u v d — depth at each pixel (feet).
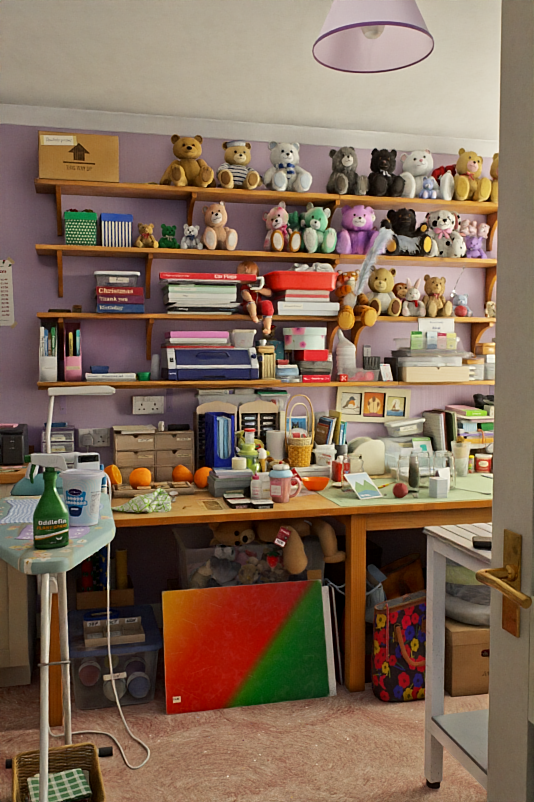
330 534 9.860
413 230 12.289
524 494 3.524
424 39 6.331
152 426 11.673
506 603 3.659
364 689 9.944
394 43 6.601
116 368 11.894
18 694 9.870
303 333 11.828
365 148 12.647
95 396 11.843
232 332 11.727
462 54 9.357
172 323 12.061
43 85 10.409
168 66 9.732
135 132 11.730
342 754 8.375
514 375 3.588
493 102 11.134
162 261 11.963
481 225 12.954
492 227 13.075
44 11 8.174
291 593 9.940
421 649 9.741
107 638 9.487
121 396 11.939
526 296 3.482
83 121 11.514
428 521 10.051
